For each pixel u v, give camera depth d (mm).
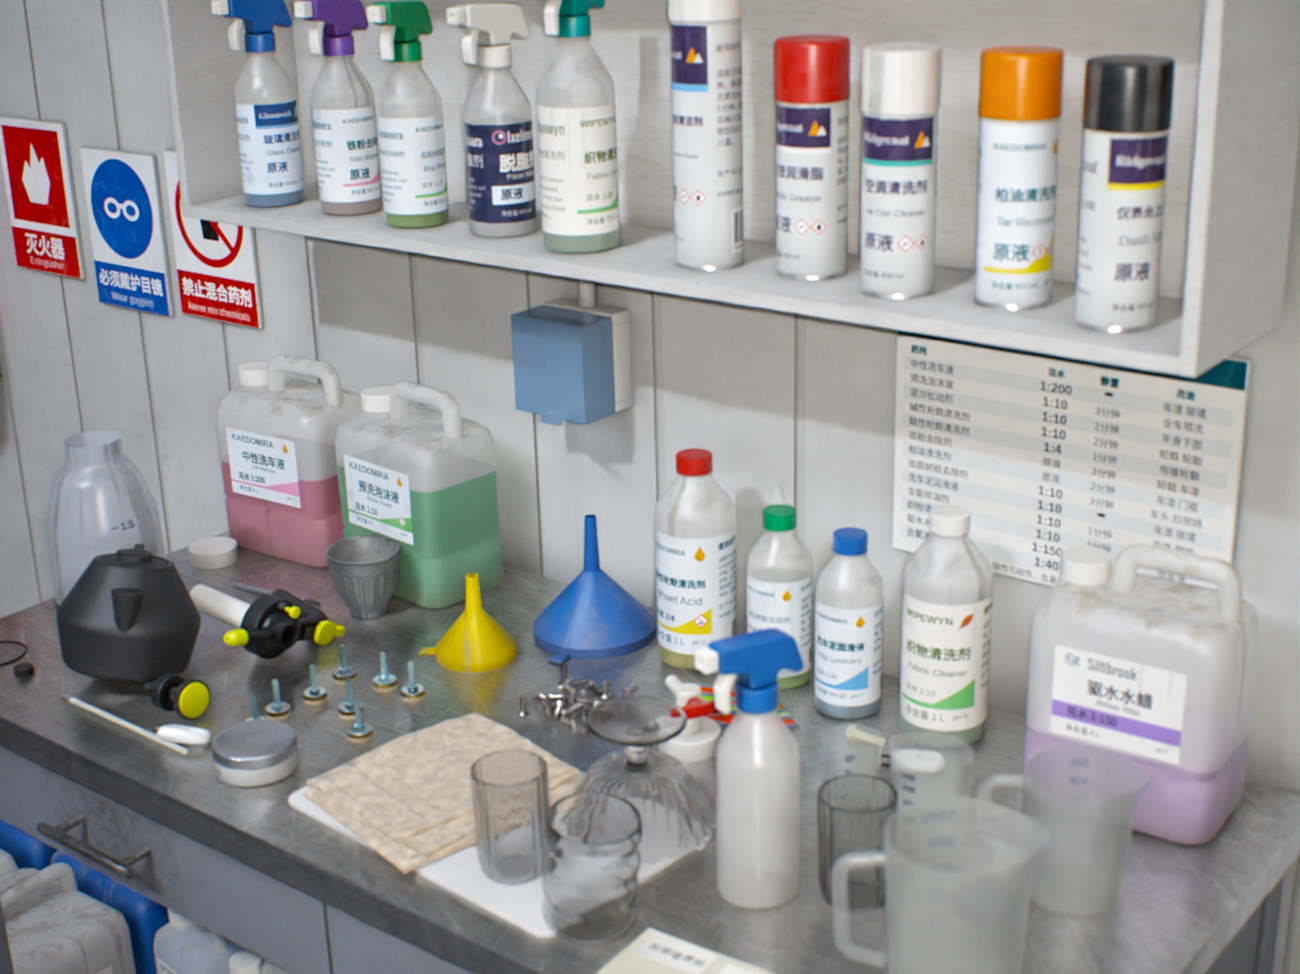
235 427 2231
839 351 1850
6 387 2876
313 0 1927
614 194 1794
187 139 2080
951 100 1652
